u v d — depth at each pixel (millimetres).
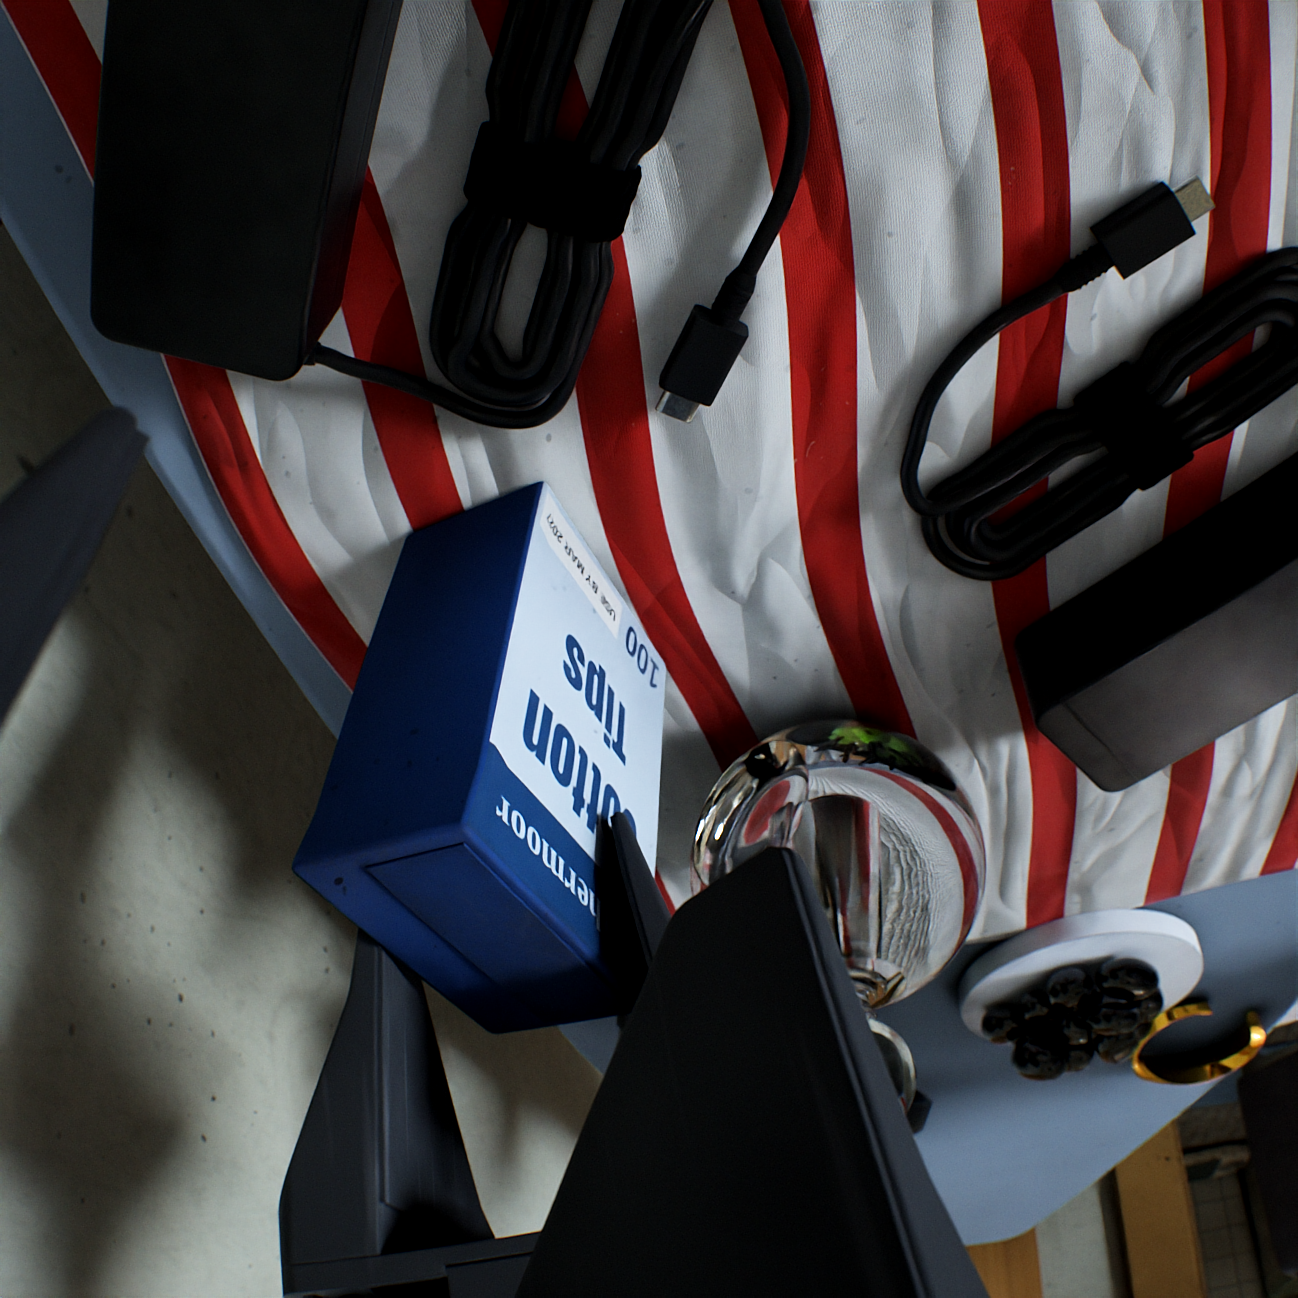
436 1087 212
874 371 217
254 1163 370
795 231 196
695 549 254
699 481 240
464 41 172
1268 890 350
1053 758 301
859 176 187
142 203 166
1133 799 313
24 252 204
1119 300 199
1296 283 187
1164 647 227
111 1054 313
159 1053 336
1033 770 305
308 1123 176
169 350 187
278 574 265
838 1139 65
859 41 168
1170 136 173
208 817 394
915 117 177
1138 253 185
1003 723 291
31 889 296
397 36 171
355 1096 179
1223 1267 2900
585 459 237
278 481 244
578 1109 719
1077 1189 606
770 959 77
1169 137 173
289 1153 393
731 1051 75
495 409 226
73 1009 301
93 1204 285
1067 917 360
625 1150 77
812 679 283
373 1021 188
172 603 394
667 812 327
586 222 186
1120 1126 522
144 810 357
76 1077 294
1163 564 236
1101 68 166
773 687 285
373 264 205
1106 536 242
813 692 286
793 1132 68
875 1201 61
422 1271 156
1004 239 193
